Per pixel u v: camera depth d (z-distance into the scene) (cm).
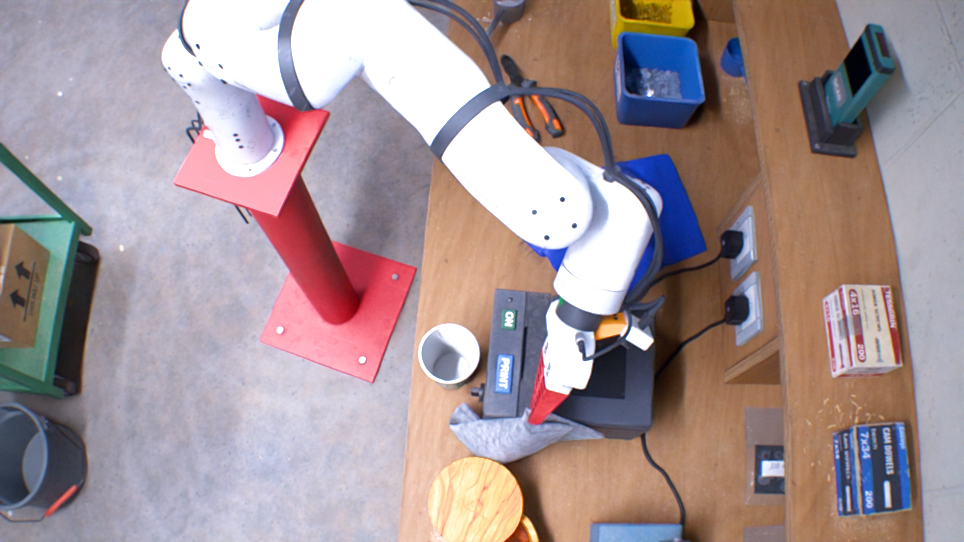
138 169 213.4
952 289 68.3
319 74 55.7
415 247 203.8
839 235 81.4
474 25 64.8
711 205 109.5
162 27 237.0
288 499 175.7
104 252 201.9
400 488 177.7
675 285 104.2
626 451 94.7
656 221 63.9
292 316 193.9
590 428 86.8
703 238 107.1
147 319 193.9
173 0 242.3
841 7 96.4
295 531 172.5
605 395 84.8
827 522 68.1
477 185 59.3
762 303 86.1
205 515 173.1
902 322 77.0
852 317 71.4
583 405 84.4
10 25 240.9
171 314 194.7
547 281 104.2
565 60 120.0
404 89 61.2
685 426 96.0
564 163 63.1
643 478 93.2
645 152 113.0
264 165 111.5
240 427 182.7
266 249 203.0
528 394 84.9
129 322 193.4
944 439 66.8
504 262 105.2
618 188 64.1
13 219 179.7
